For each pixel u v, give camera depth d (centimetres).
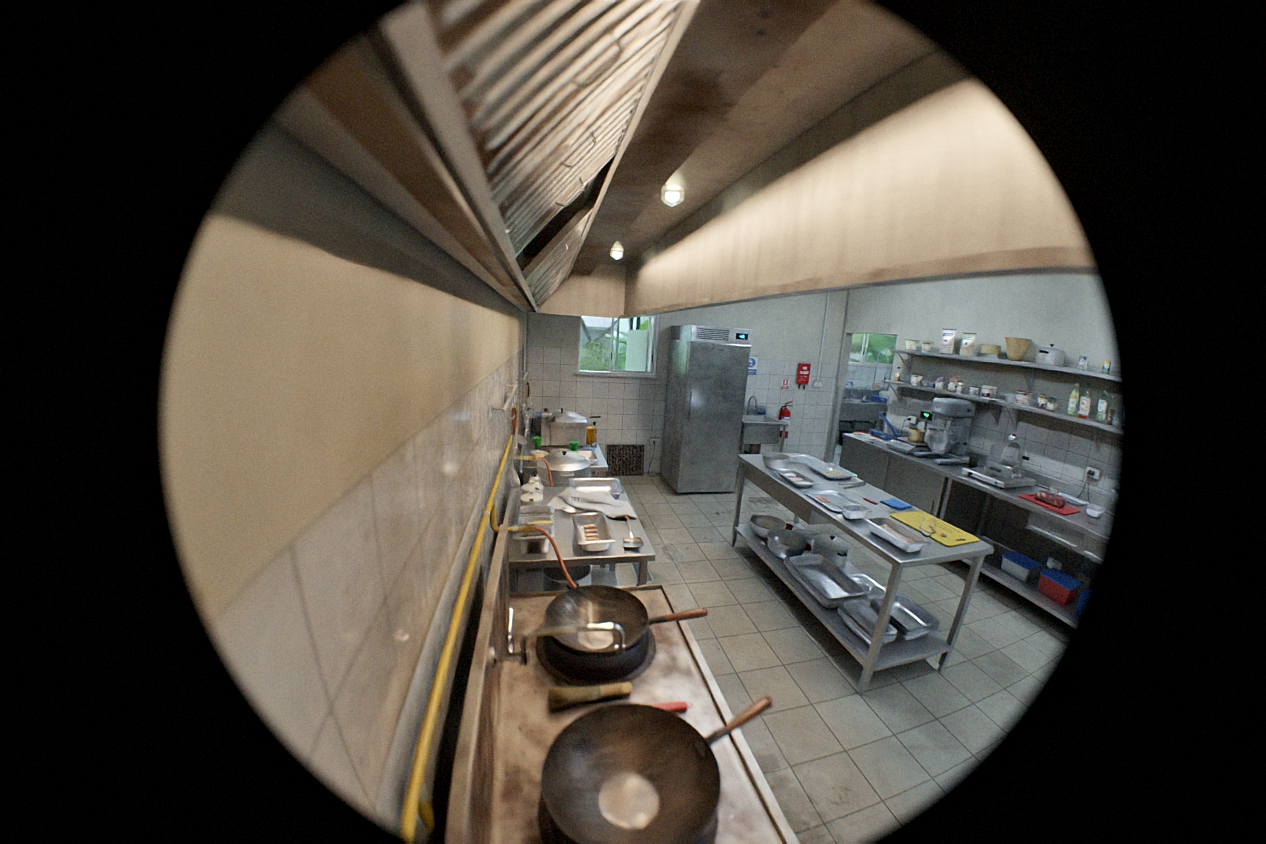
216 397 24.5
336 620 41.8
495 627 113.9
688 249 220.0
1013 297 337.0
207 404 23.6
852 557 360.3
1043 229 54.0
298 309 34.8
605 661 127.0
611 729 101.1
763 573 329.2
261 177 26.5
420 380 75.7
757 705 99.8
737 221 162.6
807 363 571.4
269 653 28.8
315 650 36.7
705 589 303.5
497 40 28.0
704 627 261.6
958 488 351.0
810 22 55.9
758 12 55.6
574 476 289.3
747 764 98.8
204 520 22.9
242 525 27.3
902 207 83.1
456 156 36.6
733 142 128.7
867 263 94.4
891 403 487.9
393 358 61.1
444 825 74.1
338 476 43.9
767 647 245.1
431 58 22.7
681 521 415.5
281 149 28.3
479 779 72.6
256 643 27.2
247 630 26.3
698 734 96.2
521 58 32.6
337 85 21.8
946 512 343.7
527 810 84.8
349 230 43.7
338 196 40.1
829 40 73.7
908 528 208.5
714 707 119.6
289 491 34.1
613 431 532.1
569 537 204.1
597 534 206.8
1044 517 256.8
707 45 65.8
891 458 408.5
